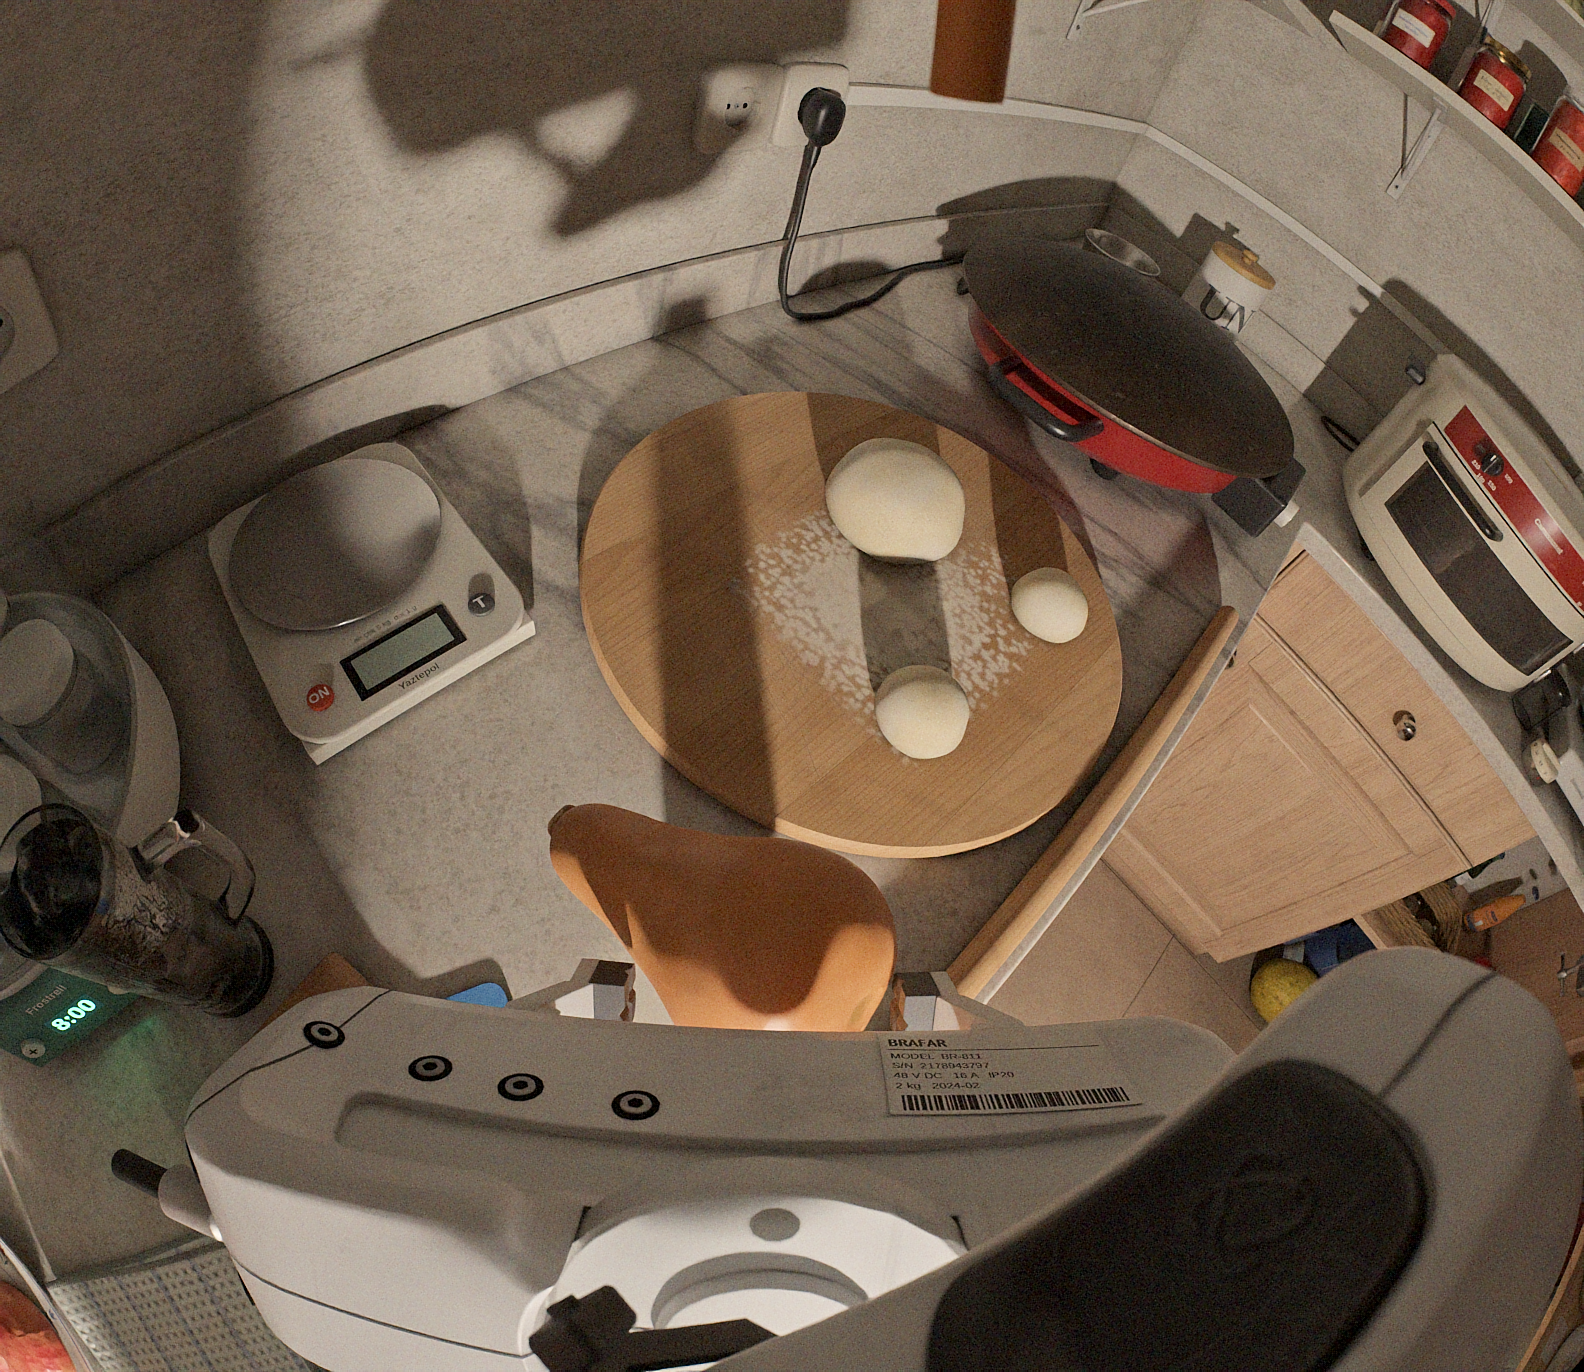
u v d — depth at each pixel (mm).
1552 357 613
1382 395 887
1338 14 461
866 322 729
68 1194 198
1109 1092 111
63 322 256
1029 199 908
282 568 394
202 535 426
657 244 564
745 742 418
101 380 302
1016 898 397
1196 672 523
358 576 403
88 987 235
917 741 419
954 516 499
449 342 482
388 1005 129
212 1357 178
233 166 277
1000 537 561
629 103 430
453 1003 135
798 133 541
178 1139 243
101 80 174
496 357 526
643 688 423
